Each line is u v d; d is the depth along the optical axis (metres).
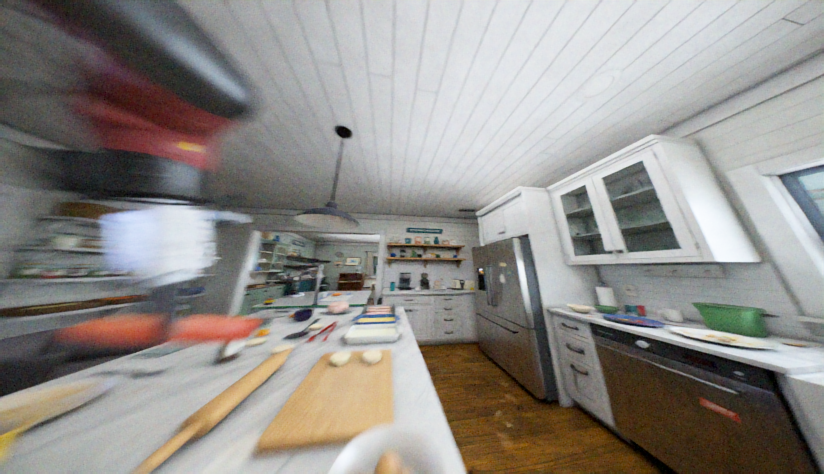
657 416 0.903
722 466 0.726
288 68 0.940
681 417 0.831
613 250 1.343
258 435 0.349
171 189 0.193
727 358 0.717
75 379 0.518
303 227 3.123
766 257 0.961
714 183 1.099
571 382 1.335
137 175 0.177
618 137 1.410
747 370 0.685
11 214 1.354
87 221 1.557
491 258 2.072
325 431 0.341
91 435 0.347
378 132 1.376
